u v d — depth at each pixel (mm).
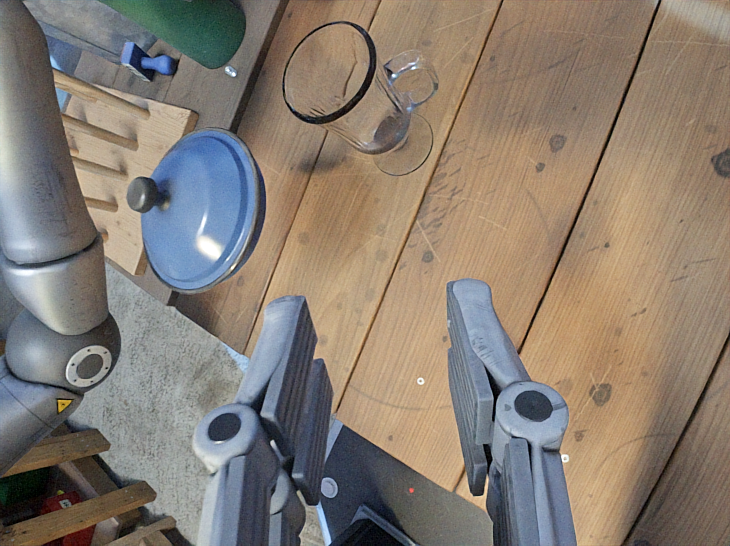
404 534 875
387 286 415
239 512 80
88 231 328
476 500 355
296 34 492
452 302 124
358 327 420
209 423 97
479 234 375
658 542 291
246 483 86
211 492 88
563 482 82
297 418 115
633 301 317
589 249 334
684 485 289
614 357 319
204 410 1509
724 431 281
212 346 1516
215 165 266
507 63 377
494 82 381
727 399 282
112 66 724
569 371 333
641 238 318
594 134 339
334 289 436
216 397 1488
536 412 88
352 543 799
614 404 316
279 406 102
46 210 291
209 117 589
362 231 428
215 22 528
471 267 376
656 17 324
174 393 1587
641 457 304
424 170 404
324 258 445
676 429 295
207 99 595
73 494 1574
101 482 1620
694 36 310
